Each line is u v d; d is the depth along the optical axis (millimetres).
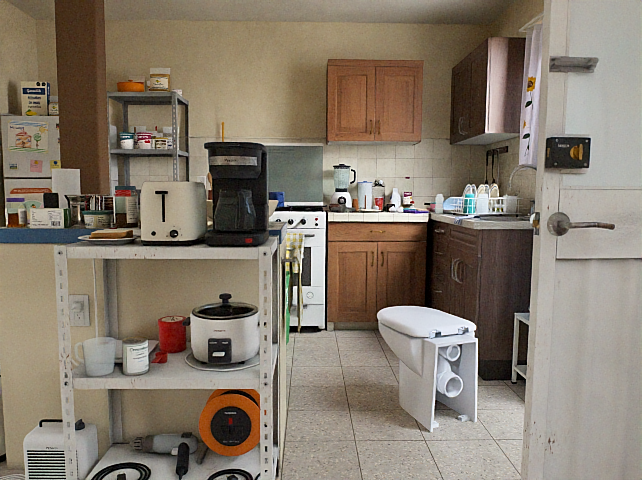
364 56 4111
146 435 1860
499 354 2781
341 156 4188
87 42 2415
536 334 1295
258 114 4139
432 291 3722
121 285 1802
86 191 2486
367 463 1934
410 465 1921
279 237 1787
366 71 3821
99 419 1850
